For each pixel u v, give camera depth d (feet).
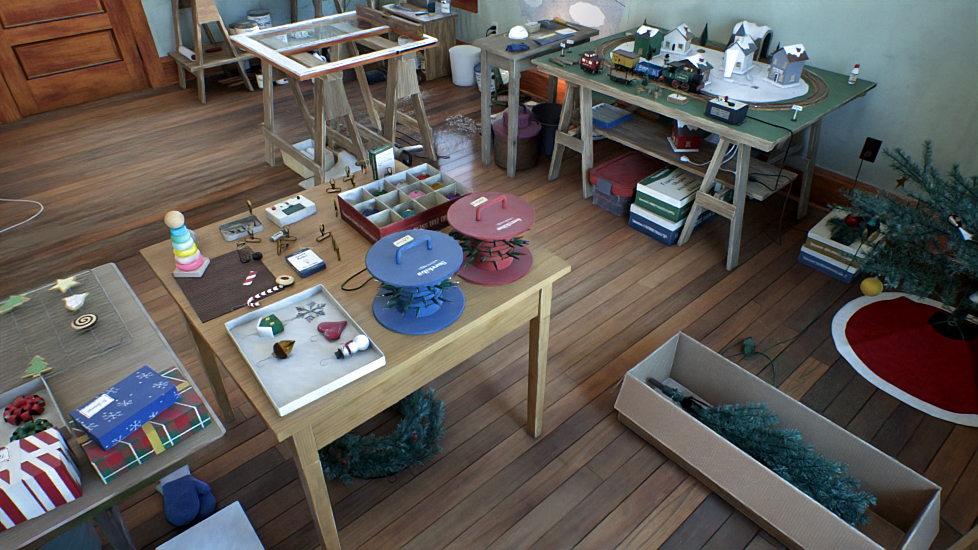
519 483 6.403
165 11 14.970
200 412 3.899
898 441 6.813
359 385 4.344
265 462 6.618
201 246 5.735
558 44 10.745
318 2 15.494
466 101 14.781
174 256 5.607
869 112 9.621
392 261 4.698
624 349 7.985
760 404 6.381
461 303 5.021
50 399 4.151
